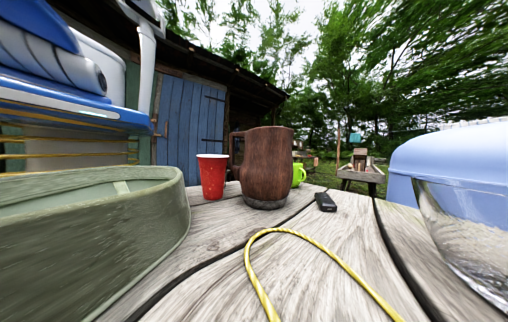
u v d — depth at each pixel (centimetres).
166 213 10.0
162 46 108.4
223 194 28.5
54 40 27.4
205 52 125.7
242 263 9.5
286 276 8.2
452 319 7.8
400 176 61.7
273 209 21.4
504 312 9.0
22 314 5.8
